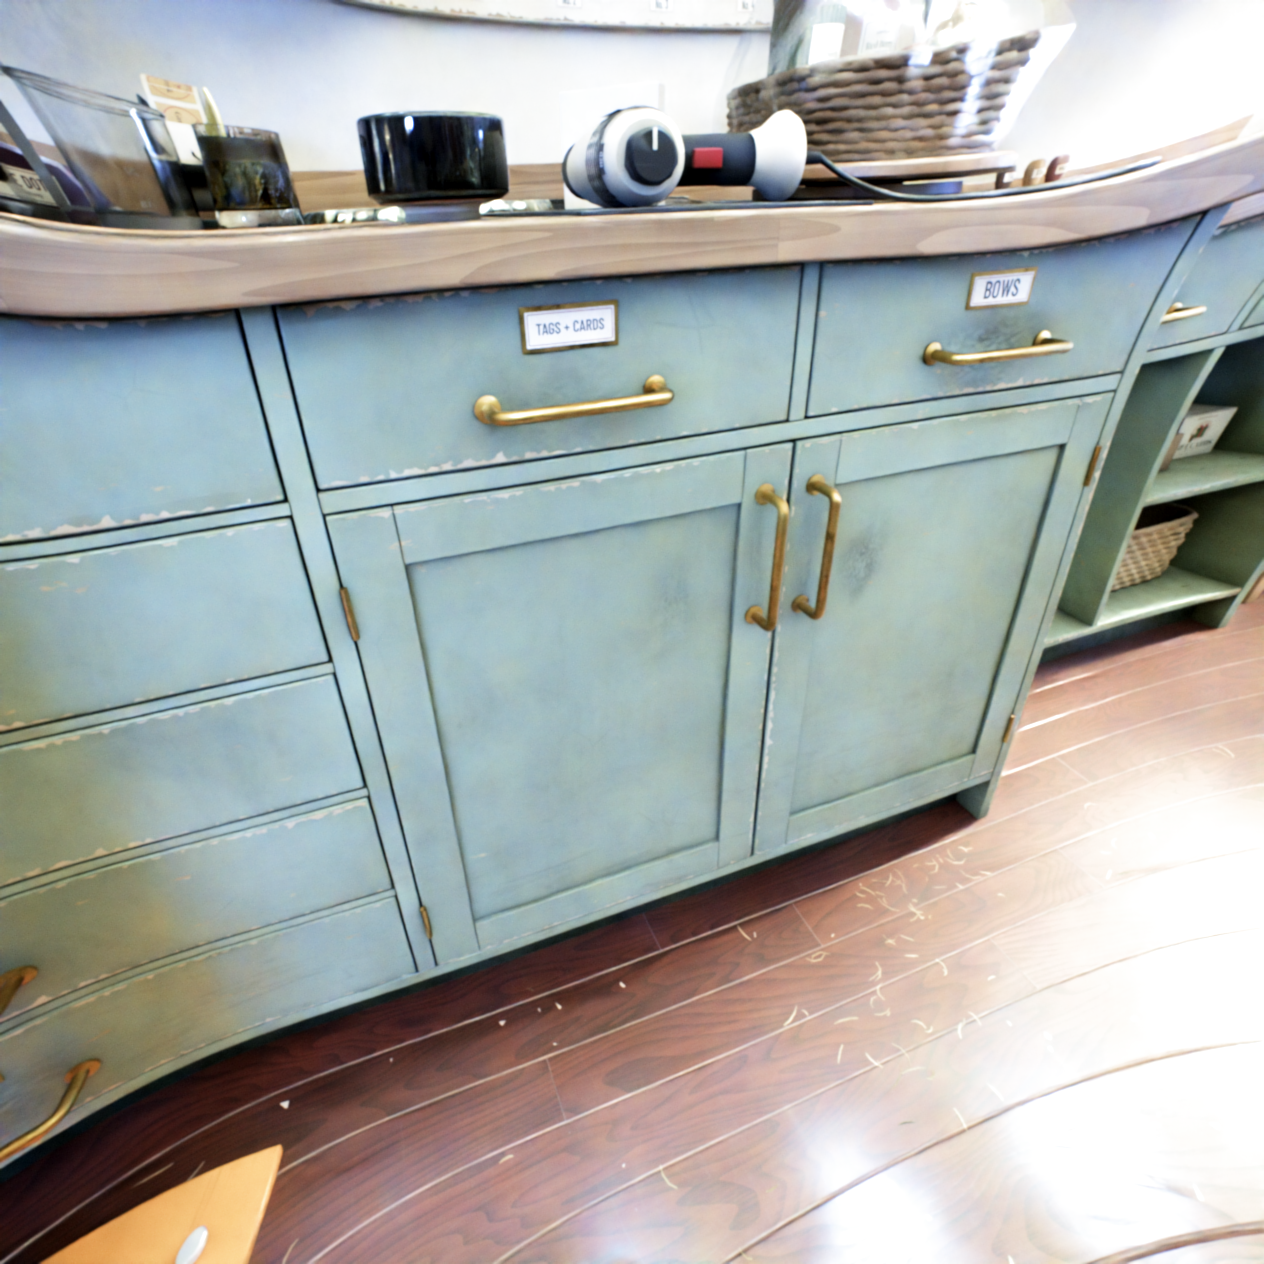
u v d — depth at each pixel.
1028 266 0.691
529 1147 0.782
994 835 1.139
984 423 0.766
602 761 0.809
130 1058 0.754
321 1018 0.905
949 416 0.748
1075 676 1.499
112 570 0.525
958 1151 0.775
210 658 0.584
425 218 0.569
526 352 0.558
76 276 0.415
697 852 0.939
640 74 1.116
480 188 0.548
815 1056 0.855
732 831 0.944
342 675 0.635
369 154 0.537
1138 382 1.288
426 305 0.519
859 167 0.730
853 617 0.845
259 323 0.487
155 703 0.586
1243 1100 0.851
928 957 0.961
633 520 0.666
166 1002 0.737
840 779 0.988
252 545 0.554
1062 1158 0.782
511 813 0.796
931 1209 0.739
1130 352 0.797
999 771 1.120
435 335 0.531
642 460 0.641
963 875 1.075
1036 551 0.900
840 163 0.737
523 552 0.648
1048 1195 0.760
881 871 1.090
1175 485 1.410
